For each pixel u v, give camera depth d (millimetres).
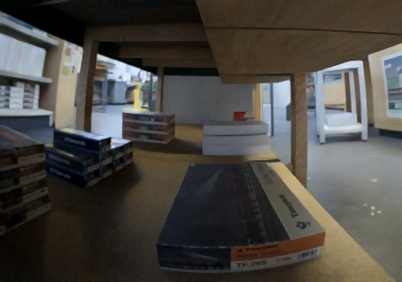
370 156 957
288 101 5796
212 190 363
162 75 1890
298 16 211
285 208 276
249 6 190
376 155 946
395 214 359
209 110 1908
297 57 441
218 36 287
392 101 1241
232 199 323
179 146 919
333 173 839
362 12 189
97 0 592
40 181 213
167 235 196
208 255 175
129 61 1360
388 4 163
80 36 802
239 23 236
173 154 774
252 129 868
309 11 196
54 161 352
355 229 366
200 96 1945
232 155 797
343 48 355
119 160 530
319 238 187
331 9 188
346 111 2006
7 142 182
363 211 445
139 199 362
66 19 693
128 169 536
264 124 878
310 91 5809
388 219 351
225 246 182
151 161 651
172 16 769
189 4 633
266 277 153
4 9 360
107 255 159
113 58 1131
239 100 1940
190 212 268
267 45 336
